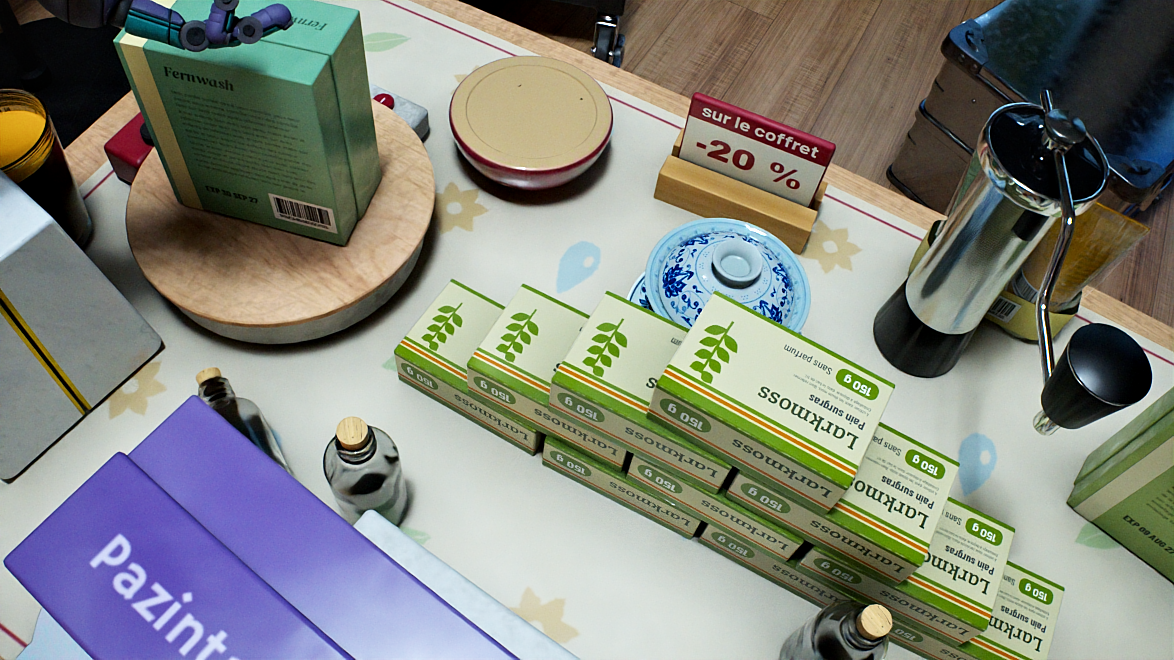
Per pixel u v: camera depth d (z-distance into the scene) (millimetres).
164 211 574
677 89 1842
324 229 558
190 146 522
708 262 540
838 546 451
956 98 1533
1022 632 482
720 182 647
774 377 432
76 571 178
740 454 433
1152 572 543
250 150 511
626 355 473
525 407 510
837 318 627
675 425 445
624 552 528
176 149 527
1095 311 651
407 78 715
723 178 649
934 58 1970
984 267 513
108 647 170
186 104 490
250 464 195
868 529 433
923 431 586
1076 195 451
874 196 690
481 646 179
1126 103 1433
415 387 570
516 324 520
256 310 541
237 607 177
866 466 450
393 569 186
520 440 547
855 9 2035
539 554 523
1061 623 522
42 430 513
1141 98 1445
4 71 1717
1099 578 539
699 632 506
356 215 574
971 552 468
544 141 632
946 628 464
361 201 572
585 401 464
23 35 1610
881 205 686
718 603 516
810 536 458
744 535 491
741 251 538
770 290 536
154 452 195
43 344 478
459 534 526
